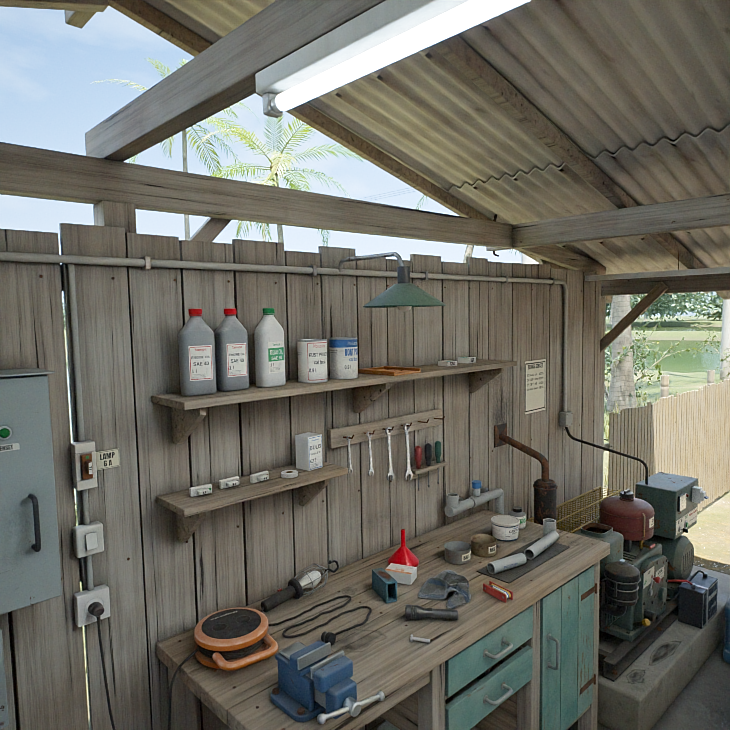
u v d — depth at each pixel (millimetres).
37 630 1537
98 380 1612
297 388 1816
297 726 1385
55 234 1521
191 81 1254
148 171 1724
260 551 2004
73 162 1585
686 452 4889
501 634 1942
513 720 2193
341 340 2030
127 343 1661
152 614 1751
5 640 1488
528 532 2572
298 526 2111
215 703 1491
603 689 2569
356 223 2292
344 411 2235
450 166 2732
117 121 1550
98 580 1638
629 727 2496
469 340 2750
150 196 1732
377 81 2158
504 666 1976
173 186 1778
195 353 1665
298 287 2060
